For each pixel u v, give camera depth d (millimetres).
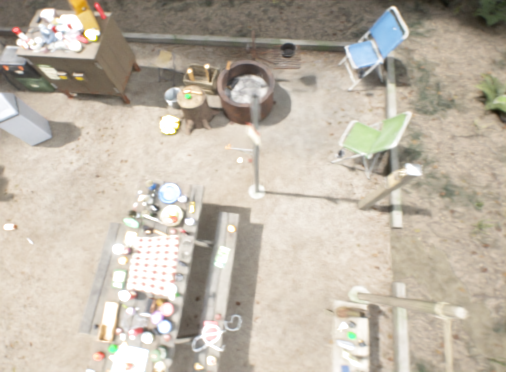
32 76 4072
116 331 2435
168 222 2740
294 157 3707
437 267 3113
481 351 2802
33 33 3516
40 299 3337
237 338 3038
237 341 3028
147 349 2392
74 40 3383
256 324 3070
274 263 3272
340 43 4145
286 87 4092
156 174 3778
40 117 4024
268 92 3558
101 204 3691
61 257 3491
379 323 2980
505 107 3414
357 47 3734
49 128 4135
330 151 3692
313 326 3021
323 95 3998
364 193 3471
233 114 3758
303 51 4292
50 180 3868
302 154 3713
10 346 3183
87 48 3359
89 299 2868
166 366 2338
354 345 2545
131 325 2466
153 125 4046
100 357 2354
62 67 3590
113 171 3841
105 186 3775
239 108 3566
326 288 3135
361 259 3213
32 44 3422
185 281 2557
